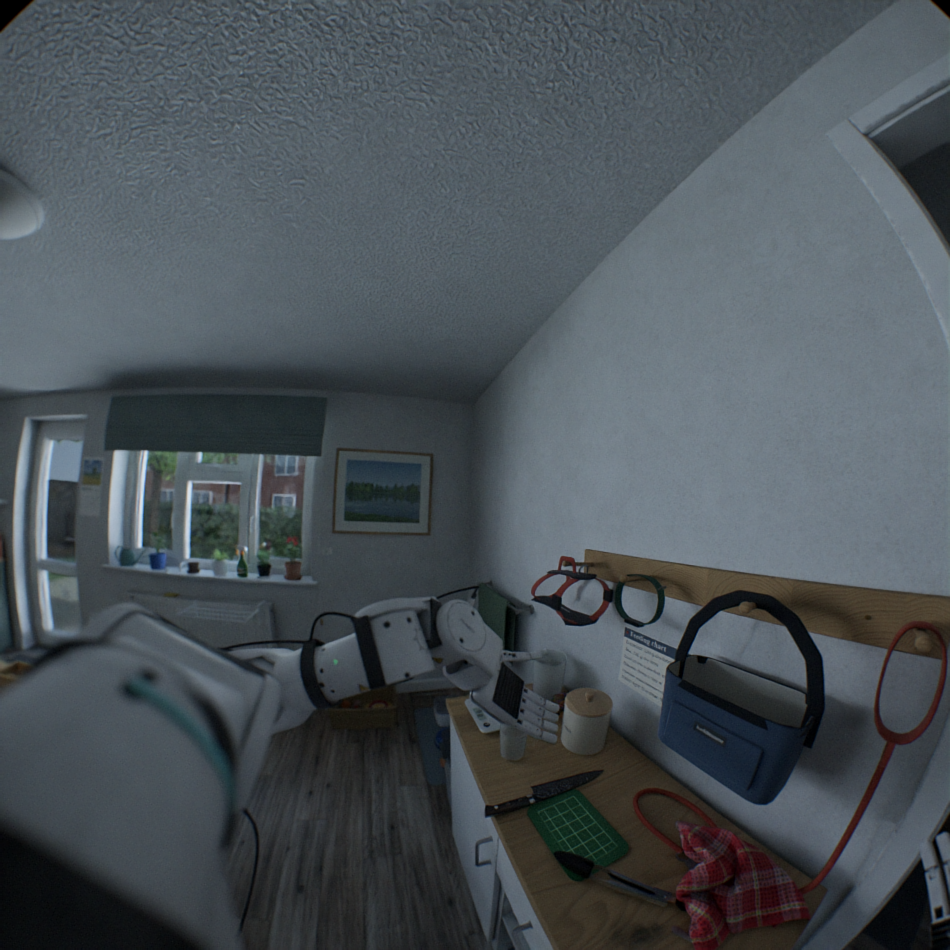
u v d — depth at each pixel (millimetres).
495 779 494
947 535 125
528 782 482
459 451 2177
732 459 449
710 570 469
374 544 1945
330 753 1192
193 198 397
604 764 513
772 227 291
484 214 635
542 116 349
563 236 695
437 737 1397
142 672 63
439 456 2126
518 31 181
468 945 360
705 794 362
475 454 2109
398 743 1367
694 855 233
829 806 161
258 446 1648
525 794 448
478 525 1970
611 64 217
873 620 195
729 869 181
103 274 471
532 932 212
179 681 74
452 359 1529
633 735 588
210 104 200
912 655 141
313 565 1799
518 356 1431
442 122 369
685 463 556
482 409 1993
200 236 522
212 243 564
